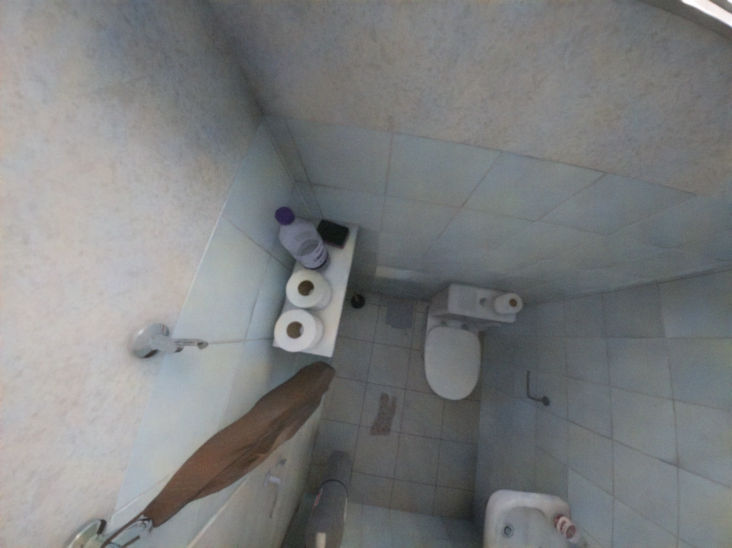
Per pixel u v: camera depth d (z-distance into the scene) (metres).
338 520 1.005
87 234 0.170
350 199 0.582
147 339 0.227
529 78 0.253
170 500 0.247
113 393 0.207
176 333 0.274
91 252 0.174
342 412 1.653
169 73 0.207
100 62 0.153
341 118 0.355
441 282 1.222
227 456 0.360
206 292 0.315
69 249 0.159
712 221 0.399
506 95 0.278
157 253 0.234
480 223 0.584
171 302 0.262
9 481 0.132
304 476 1.368
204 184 0.280
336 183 0.525
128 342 0.217
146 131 0.199
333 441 1.598
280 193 0.481
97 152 0.165
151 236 0.224
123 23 0.159
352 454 1.577
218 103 0.275
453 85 0.279
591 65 0.226
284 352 0.672
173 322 0.269
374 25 0.232
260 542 0.712
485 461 1.475
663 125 0.264
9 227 0.125
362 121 0.355
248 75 0.307
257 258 0.436
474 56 0.244
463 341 1.372
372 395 1.691
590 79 0.239
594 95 0.254
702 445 0.513
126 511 0.229
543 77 0.249
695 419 0.542
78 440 0.179
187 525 0.336
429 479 1.541
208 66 0.248
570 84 0.249
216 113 0.275
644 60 0.208
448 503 1.501
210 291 0.323
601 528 0.704
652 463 0.615
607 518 0.695
